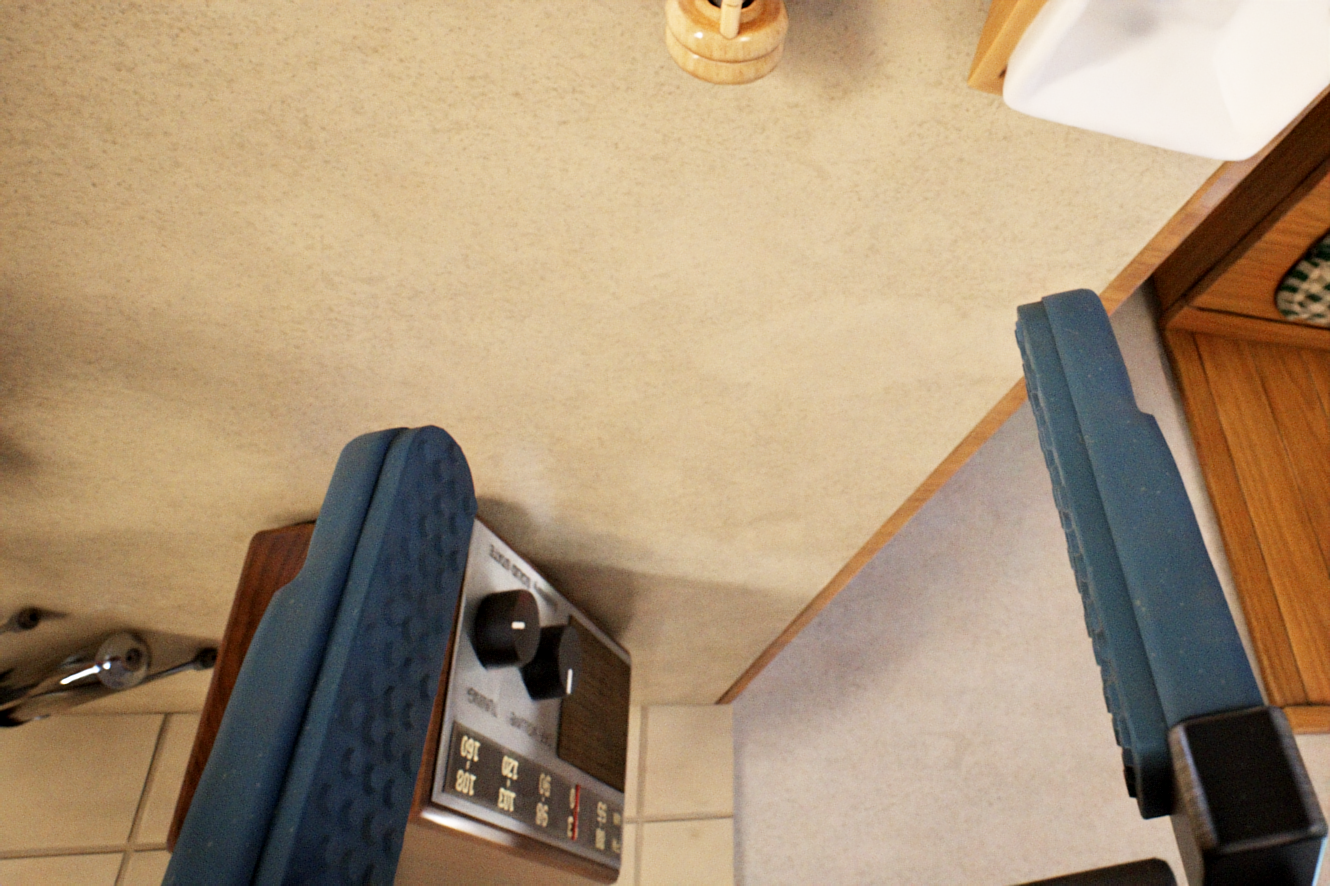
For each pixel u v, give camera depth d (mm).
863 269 429
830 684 973
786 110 352
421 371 450
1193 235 1395
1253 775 89
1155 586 103
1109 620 102
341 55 312
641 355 461
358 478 130
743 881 851
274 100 323
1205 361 1410
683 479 562
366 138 340
